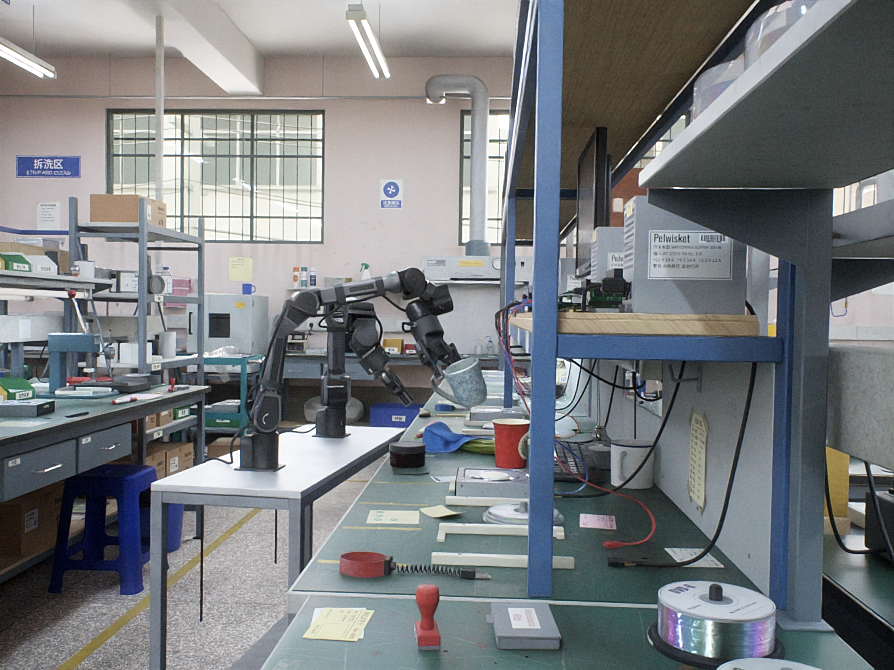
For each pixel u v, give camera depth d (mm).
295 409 7327
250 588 3347
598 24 1251
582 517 1432
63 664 2610
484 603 998
